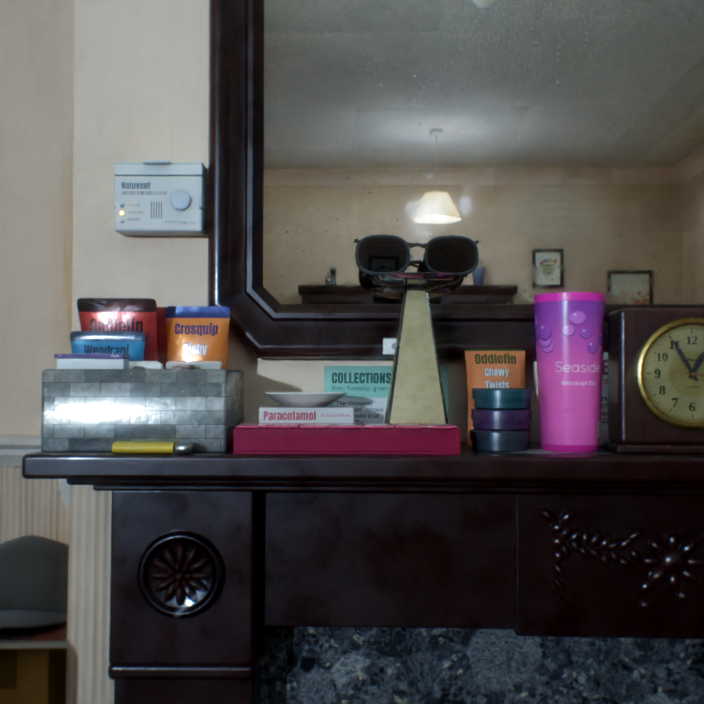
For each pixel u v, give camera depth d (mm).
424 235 1121
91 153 1145
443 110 1124
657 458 912
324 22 1131
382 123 1126
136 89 1146
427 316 1025
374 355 1102
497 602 1027
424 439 1000
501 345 1096
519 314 1101
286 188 1126
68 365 964
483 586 1028
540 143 1121
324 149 1127
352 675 1098
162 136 1144
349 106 1127
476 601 1027
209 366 997
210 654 1003
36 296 1647
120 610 1006
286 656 1101
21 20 1662
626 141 1118
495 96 1123
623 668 1091
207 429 951
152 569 1004
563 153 1120
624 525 1012
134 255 1140
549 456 917
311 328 1110
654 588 1009
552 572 1012
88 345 1014
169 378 953
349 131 1126
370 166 1125
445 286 1118
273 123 1129
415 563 1030
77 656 1128
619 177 1117
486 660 1095
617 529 1012
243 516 1006
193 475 921
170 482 963
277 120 1129
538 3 1125
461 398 1126
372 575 1031
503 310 1107
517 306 1111
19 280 1649
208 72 1145
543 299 973
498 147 1122
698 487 951
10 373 1644
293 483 960
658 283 1112
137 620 1006
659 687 1090
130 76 1147
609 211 1116
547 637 1094
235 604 1004
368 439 1104
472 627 1027
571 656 1093
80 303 1023
